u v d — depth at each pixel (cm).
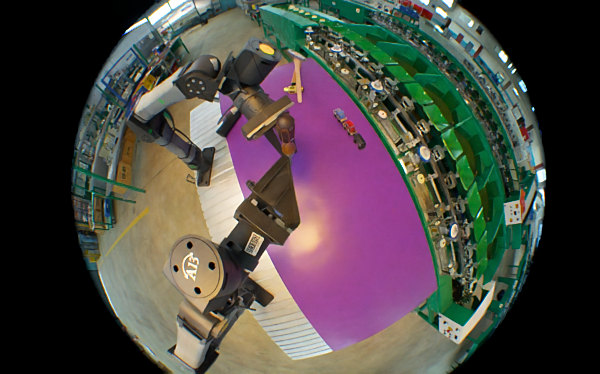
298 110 63.8
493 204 54.6
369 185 56.5
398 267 49.1
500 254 36.8
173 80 13.1
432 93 81.2
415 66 86.2
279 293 47.8
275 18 102.8
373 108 81.9
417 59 78.4
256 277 49.0
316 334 42.6
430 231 65.4
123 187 88.6
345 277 49.0
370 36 95.5
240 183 56.8
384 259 50.1
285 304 46.5
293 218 19.8
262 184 19.1
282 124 18.8
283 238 17.5
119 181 82.7
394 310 44.0
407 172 72.3
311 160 58.6
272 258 50.8
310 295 47.5
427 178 69.7
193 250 9.3
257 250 17.7
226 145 60.9
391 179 57.0
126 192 104.0
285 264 50.3
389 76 78.4
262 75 18.6
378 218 53.7
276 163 21.1
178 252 8.7
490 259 46.5
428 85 77.8
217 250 10.0
